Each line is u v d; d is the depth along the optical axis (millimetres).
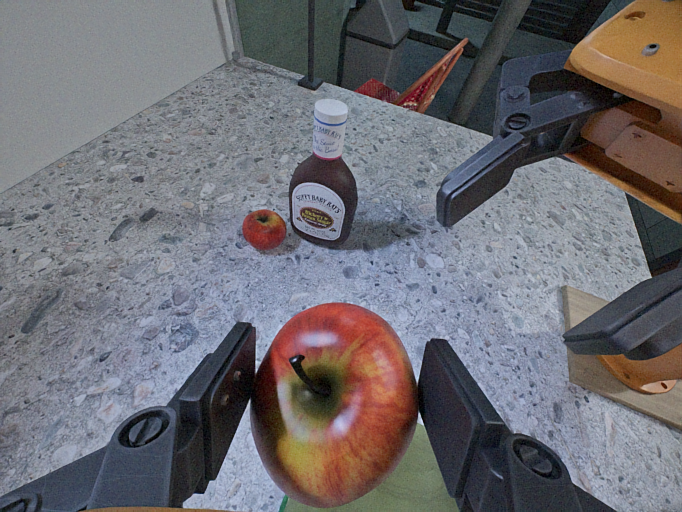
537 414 366
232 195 526
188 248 451
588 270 517
